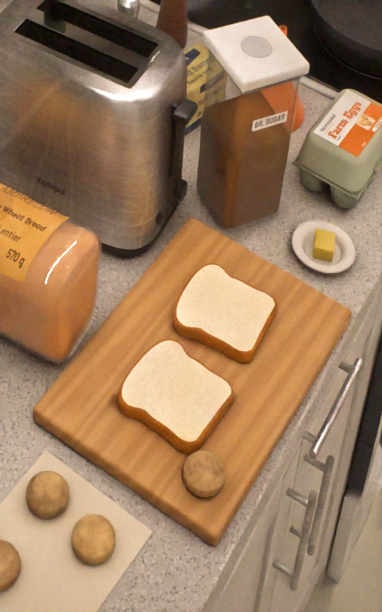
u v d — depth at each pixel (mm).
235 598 1507
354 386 1887
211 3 1873
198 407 1258
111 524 1164
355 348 1722
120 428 1243
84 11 1445
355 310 1440
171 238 1487
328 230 1519
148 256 1459
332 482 2006
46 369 1312
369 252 1517
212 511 1185
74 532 1151
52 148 1402
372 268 1496
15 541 1153
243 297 1383
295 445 1319
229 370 1320
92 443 1225
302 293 1420
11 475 1208
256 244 1500
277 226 1529
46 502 1167
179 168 1480
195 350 1334
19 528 1164
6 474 1208
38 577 1129
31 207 1309
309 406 1326
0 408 1266
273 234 1517
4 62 1380
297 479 1612
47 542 1157
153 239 1457
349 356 1694
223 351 1334
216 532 1169
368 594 2310
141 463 1215
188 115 1376
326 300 1417
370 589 2318
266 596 1686
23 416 1262
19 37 1388
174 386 1275
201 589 1144
